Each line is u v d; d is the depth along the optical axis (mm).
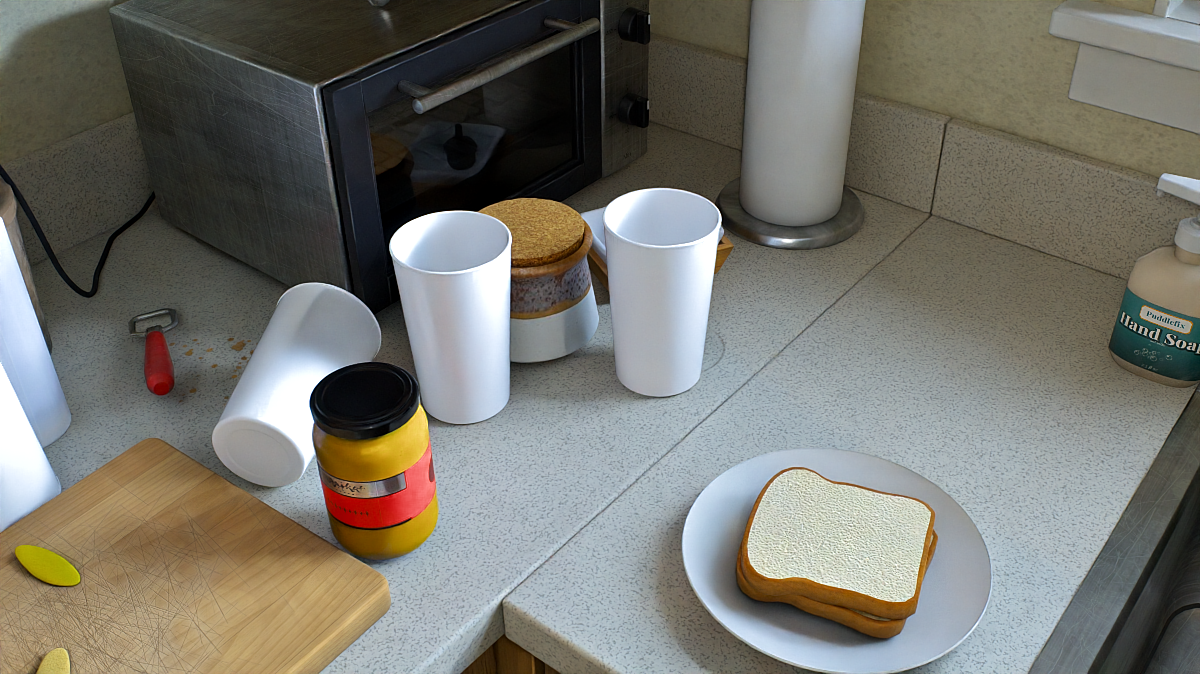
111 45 1082
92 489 797
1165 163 982
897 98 1120
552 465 845
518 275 887
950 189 1107
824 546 727
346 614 704
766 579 706
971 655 699
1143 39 903
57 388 864
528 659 818
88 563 740
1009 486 820
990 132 1060
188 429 883
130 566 737
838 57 1002
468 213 860
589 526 794
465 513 806
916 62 1089
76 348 970
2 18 990
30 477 784
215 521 770
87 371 944
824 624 715
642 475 837
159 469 813
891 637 702
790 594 717
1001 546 773
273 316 878
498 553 774
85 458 856
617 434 873
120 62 1096
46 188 1061
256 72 886
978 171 1079
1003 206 1079
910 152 1116
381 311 1010
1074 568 755
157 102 1009
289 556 744
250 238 1015
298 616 703
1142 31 901
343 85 851
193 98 965
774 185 1076
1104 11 933
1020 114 1047
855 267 1059
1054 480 825
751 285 1037
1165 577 854
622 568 762
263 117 909
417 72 902
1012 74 1034
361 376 735
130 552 747
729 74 1211
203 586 723
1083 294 1019
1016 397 902
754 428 876
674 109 1281
